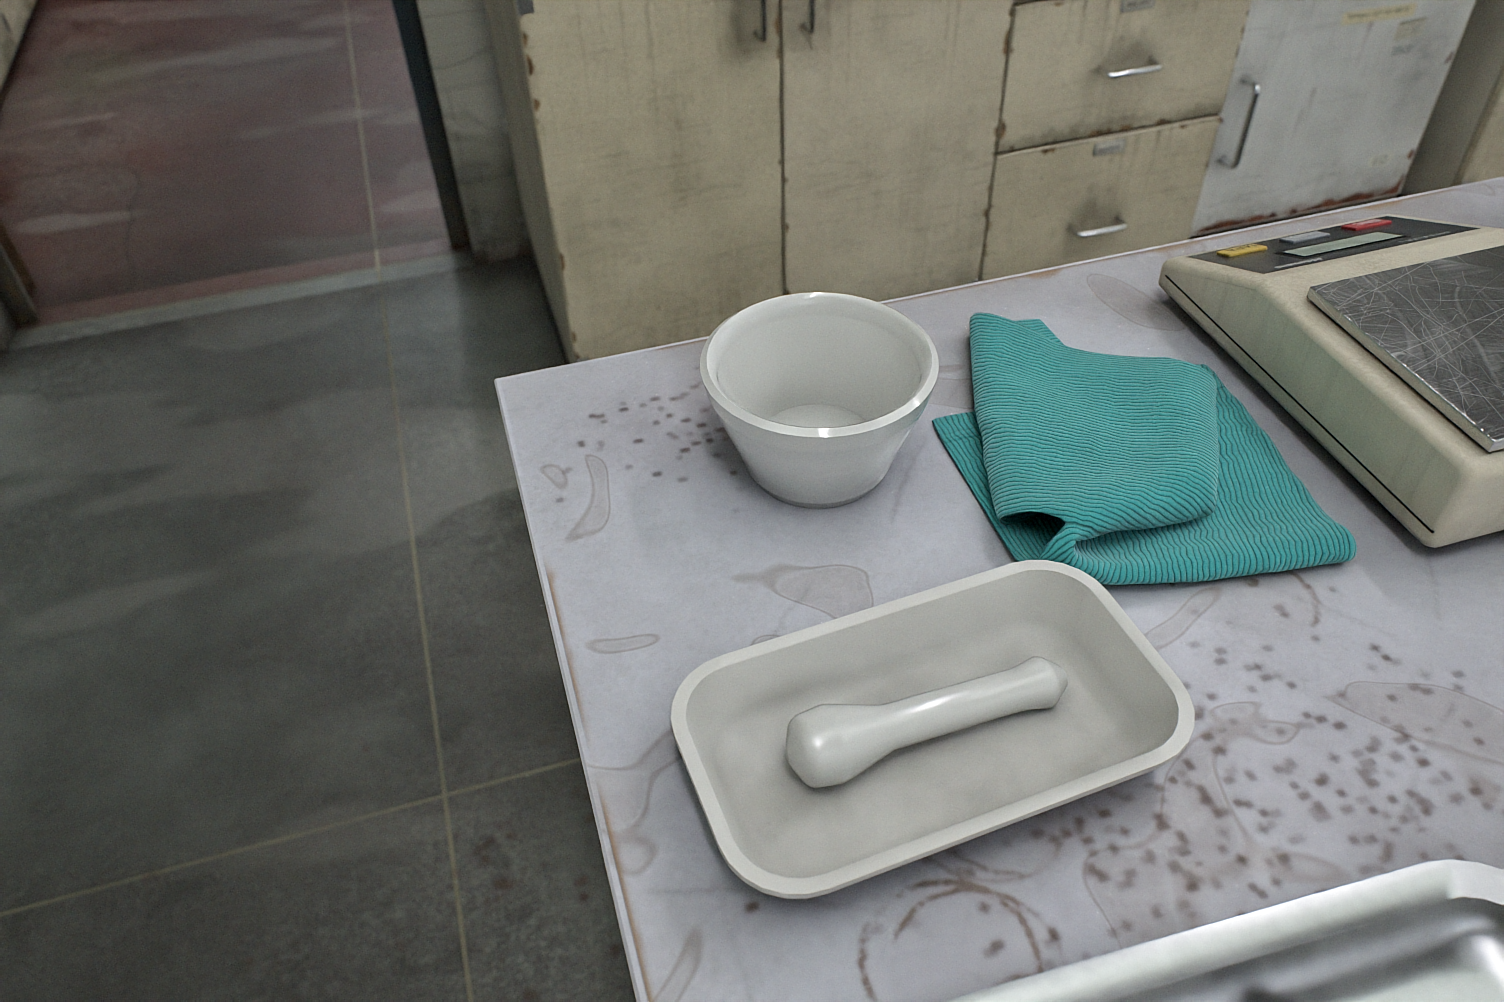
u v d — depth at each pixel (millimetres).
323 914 1463
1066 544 612
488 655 1759
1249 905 498
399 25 2265
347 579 1881
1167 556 627
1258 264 751
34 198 2835
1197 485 637
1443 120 2344
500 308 2433
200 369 2307
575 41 1627
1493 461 593
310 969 1412
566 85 1665
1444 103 2332
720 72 1720
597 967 1404
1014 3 1801
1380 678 583
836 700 577
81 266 2601
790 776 546
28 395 2261
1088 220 2115
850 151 1874
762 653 560
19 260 2466
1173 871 510
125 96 3248
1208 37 1930
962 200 2003
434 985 1393
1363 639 601
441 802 1576
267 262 2591
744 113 1775
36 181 2898
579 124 1709
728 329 682
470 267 2552
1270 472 685
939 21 1769
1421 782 539
